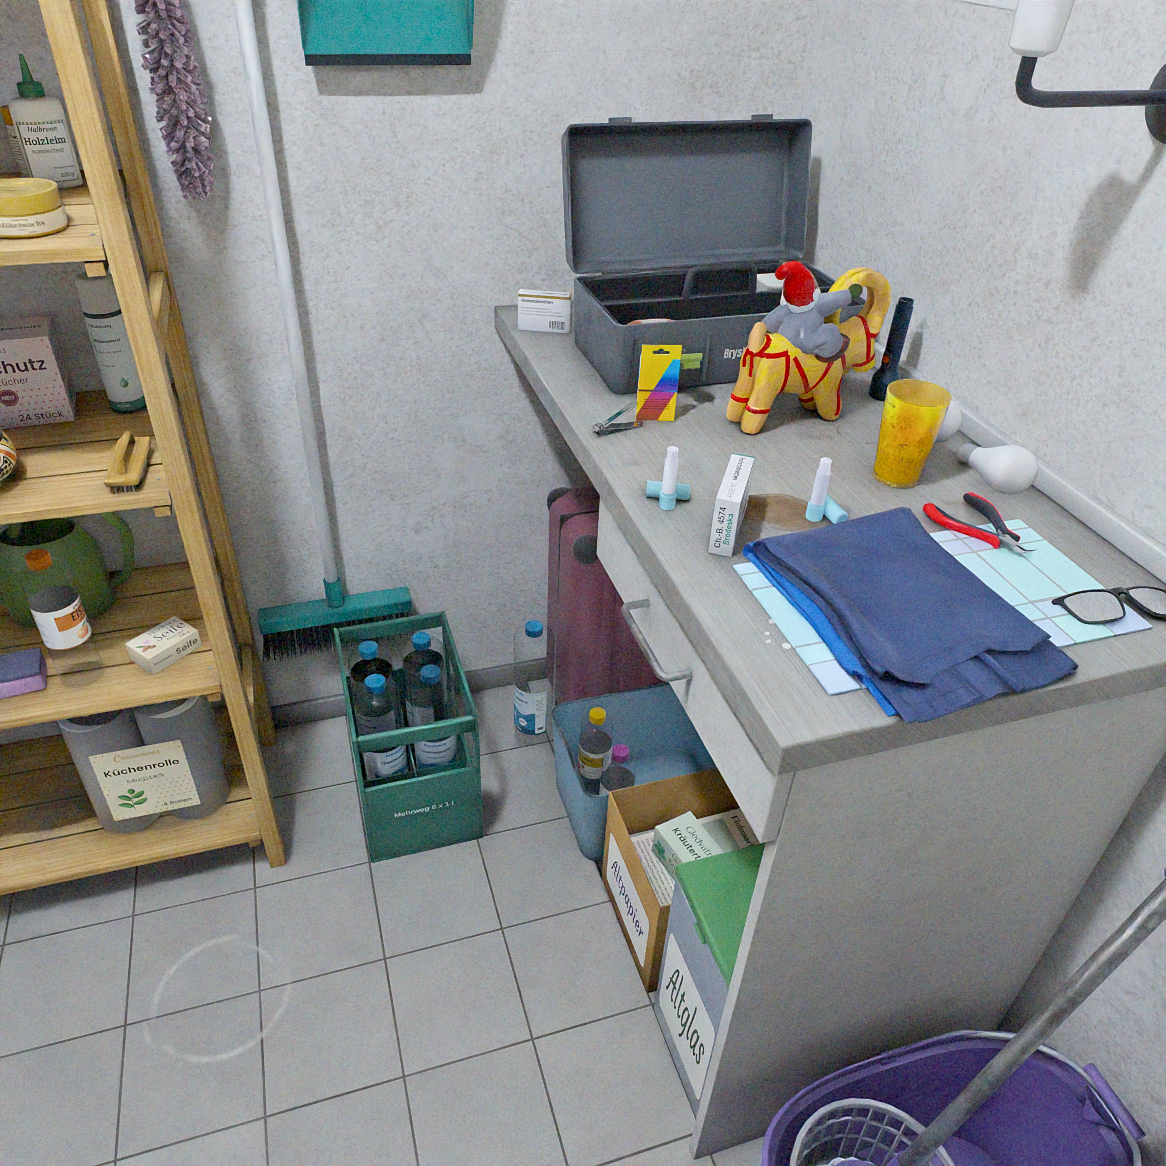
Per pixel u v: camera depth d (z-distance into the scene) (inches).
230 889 65.32
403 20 49.88
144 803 62.36
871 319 48.10
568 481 72.58
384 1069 55.85
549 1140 53.03
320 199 55.22
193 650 58.18
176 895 64.78
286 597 70.98
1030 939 48.39
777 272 45.01
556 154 57.81
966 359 49.53
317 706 77.60
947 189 48.93
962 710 32.88
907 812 36.84
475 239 59.38
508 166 57.36
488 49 53.25
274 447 63.53
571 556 66.14
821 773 33.36
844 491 44.47
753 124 55.79
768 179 58.82
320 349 60.52
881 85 52.71
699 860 50.83
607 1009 59.37
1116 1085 47.24
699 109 58.84
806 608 35.61
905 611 35.56
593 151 54.98
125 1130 52.61
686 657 39.40
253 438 62.70
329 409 63.13
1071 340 42.72
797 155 57.89
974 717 33.38
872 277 46.51
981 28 45.00
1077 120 40.58
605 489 45.03
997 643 34.60
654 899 55.32
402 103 53.54
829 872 37.78
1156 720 38.61
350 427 64.36
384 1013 58.60
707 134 56.60
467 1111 54.12
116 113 47.72
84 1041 56.50
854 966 43.79
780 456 47.02
